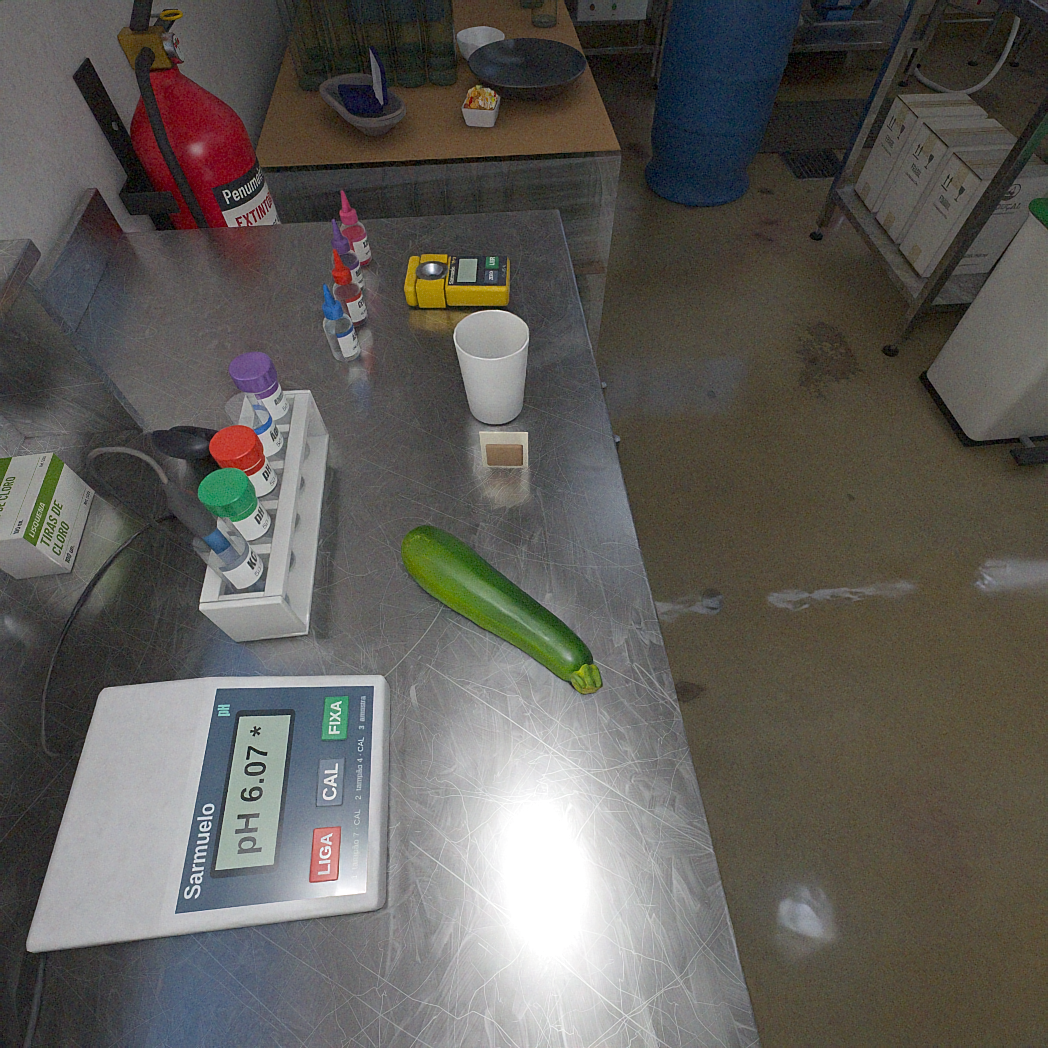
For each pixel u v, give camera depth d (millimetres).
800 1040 1033
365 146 1261
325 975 366
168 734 385
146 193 823
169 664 474
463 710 455
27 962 369
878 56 3371
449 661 477
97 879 340
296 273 757
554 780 428
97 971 367
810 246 2344
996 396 1631
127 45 740
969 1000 1064
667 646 1428
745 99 2167
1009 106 3032
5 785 424
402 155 1241
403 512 556
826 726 1327
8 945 373
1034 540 1599
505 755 437
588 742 443
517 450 559
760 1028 1042
